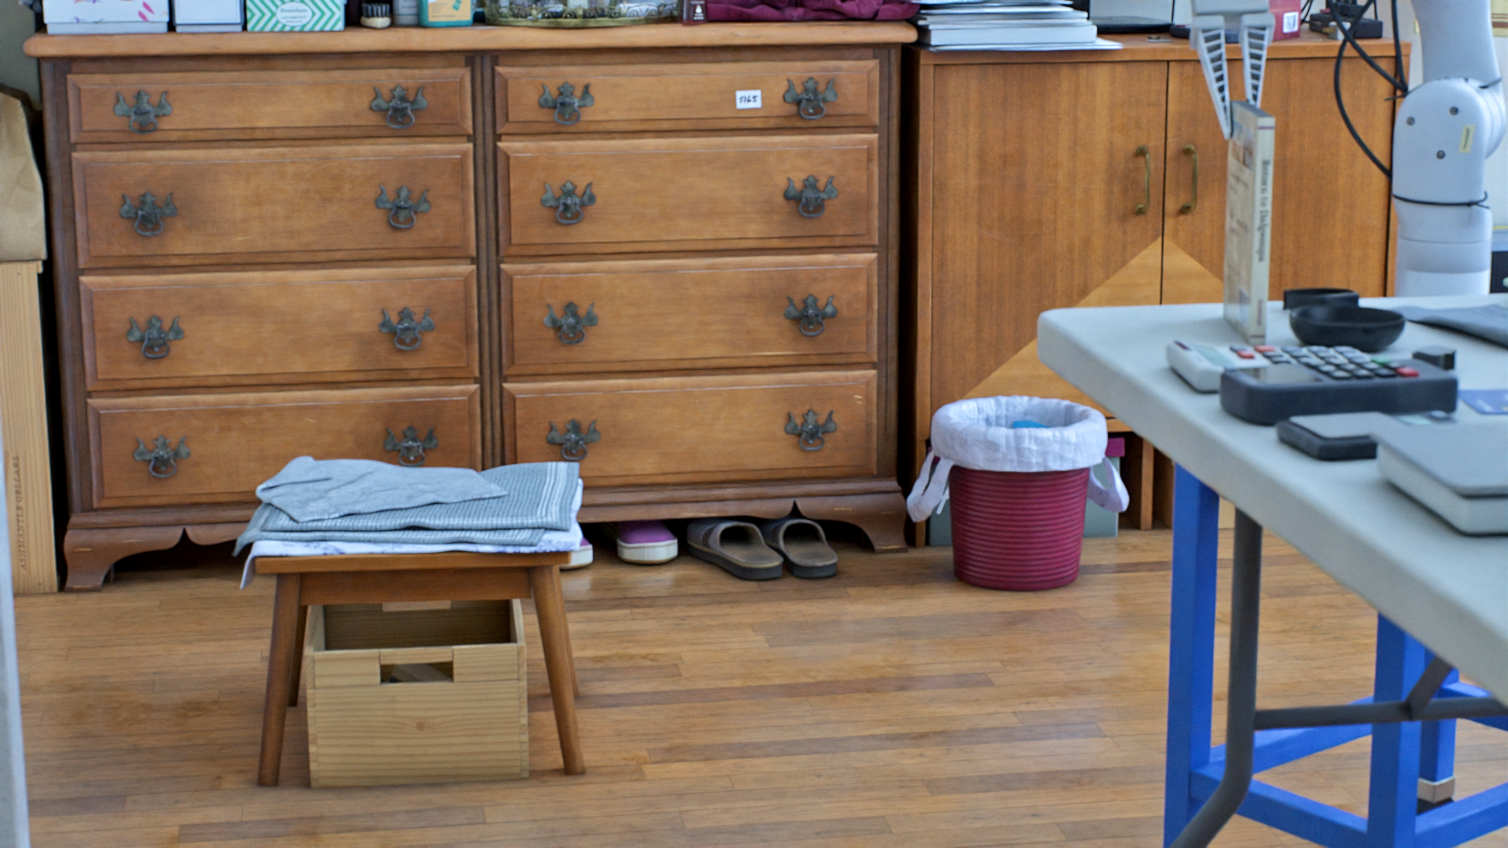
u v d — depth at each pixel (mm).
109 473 4096
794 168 4166
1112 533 4400
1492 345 2179
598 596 4074
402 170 4067
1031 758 3357
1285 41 4296
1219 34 2287
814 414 4260
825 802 3208
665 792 3244
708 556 4254
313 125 4030
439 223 4094
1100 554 4298
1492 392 1993
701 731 3463
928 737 3436
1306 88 4276
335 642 3553
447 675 3583
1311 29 4518
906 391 4355
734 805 3200
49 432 4137
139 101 3978
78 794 3245
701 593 4088
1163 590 4094
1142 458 4418
